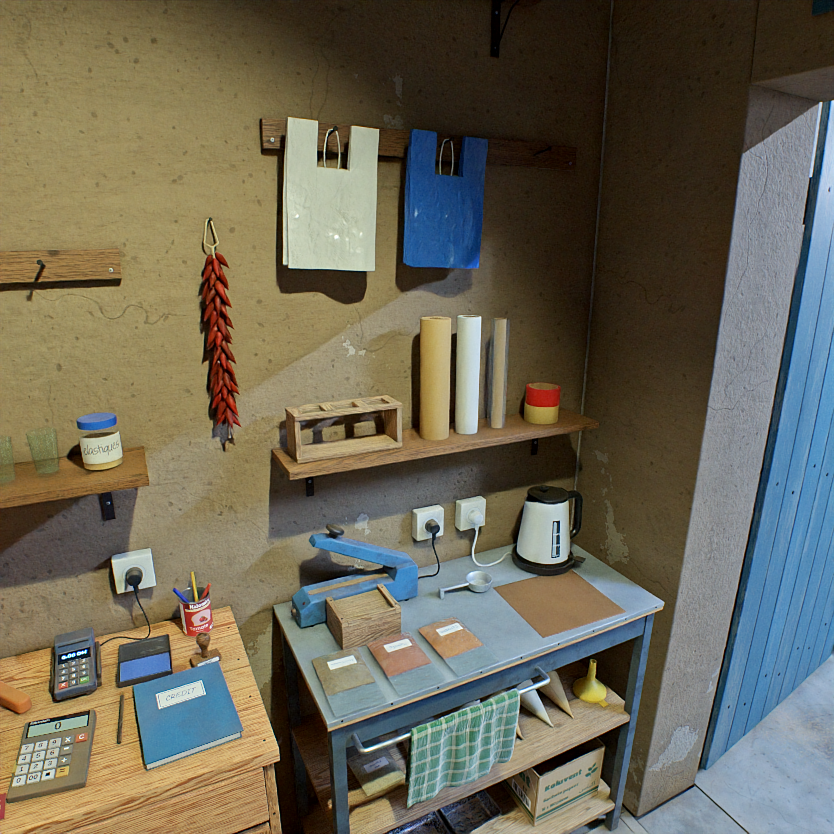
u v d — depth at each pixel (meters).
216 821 1.023
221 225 1.238
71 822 0.906
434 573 1.684
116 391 1.231
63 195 1.096
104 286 1.169
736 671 1.889
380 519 1.611
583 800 1.760
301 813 1.708
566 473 1.878
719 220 1.327
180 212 1.196
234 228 1.251
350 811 1.363
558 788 1.681
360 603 1.430
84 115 1.076
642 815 1.866
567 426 1.598
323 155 1.292
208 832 1.022
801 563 1.990
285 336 1.362
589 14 1.487
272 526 1.473
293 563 1.527
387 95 1.318
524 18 1.412
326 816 1.351
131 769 0.995
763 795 1.890
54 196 1.089
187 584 1.413
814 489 1.887
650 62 1.430
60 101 1.053
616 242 1.619
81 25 1.034
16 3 0.982
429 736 1.222
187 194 1.192
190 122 1.159
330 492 1.521
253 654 1.545
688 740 1.832
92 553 1.294
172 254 1.210
